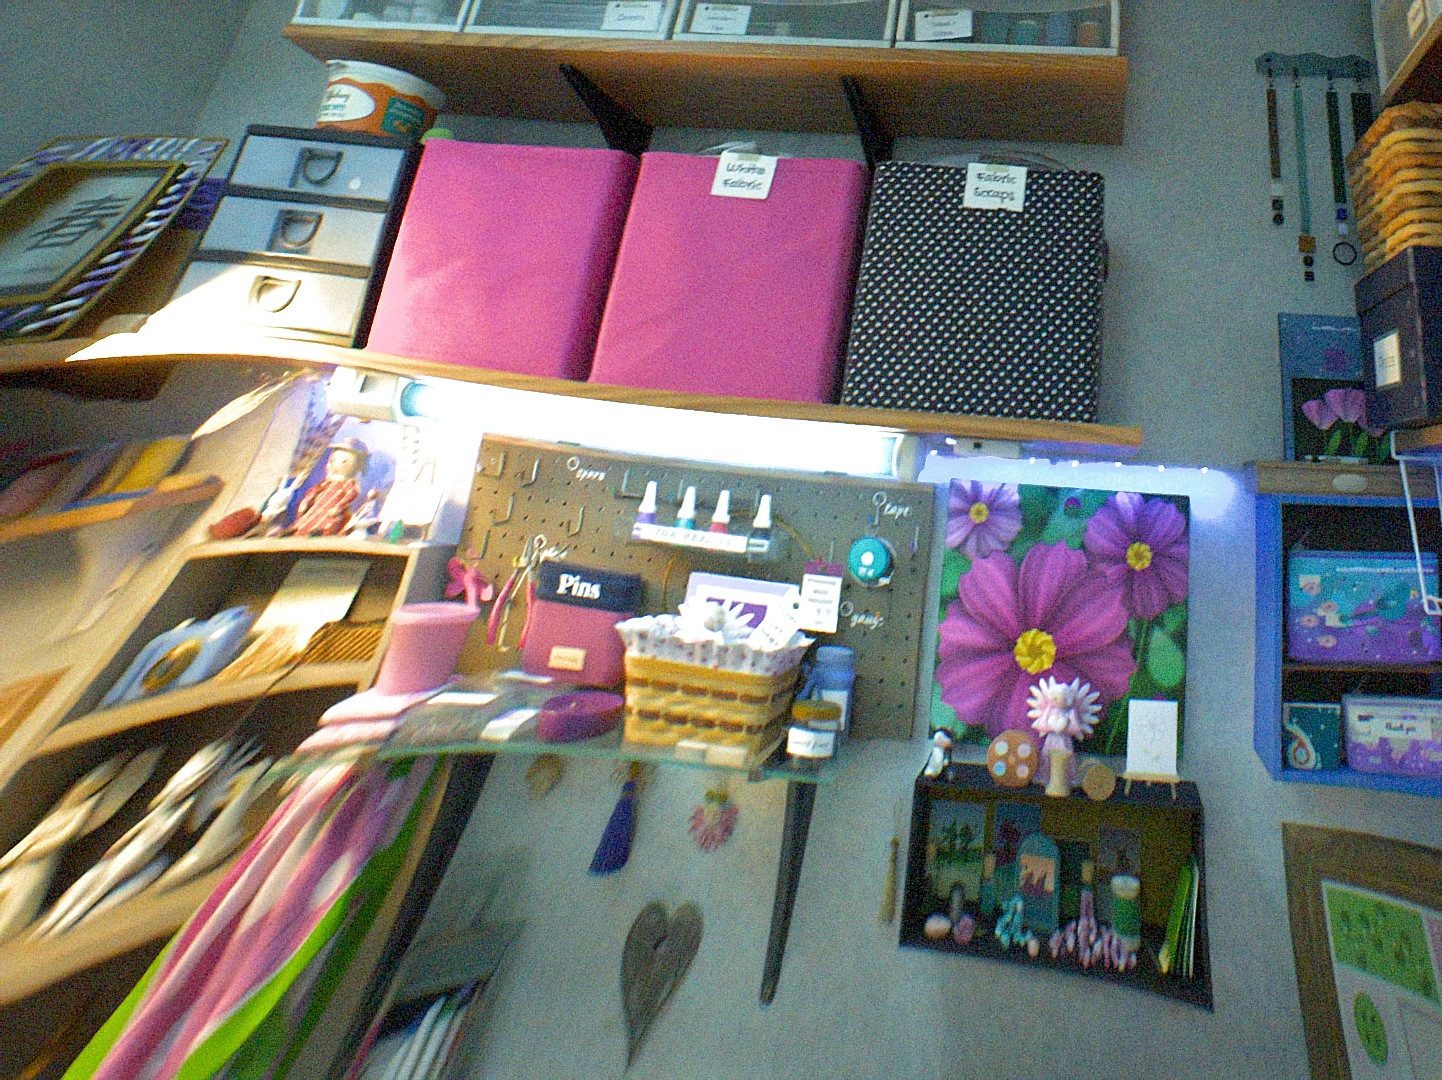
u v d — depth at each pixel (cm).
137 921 101.3
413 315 104.3
